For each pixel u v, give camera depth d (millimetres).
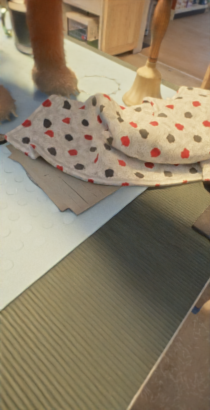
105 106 340
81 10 2609
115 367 189
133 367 191
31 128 344
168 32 3335
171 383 788
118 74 529
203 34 3480
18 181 296
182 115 348
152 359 196
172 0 3712
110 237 264
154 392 768
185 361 832
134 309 220
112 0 2003
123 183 304
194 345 867
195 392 780
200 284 242
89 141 350
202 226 280
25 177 303
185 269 251
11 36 600
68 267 237
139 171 327
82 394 176
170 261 255
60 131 339
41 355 189
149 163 341
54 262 236
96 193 294
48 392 175
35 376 180
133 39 2466
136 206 297
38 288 221
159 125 320
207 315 940
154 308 221
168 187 326
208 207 300
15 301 211
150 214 292
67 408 171
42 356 188
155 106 383
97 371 187
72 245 250
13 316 204
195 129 339
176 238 273
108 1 1979
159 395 765
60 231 259
